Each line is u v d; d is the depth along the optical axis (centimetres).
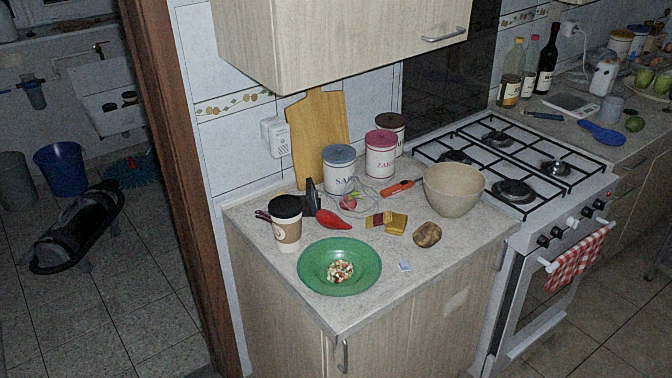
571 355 208.3
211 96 132.8
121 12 118.1
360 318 117.5
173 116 127.3
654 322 221.8
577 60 243.1
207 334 189.2
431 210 151.0
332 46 109.1
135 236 274.7
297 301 125.8
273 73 106.7
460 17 129.7
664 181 233.9
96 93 311.2
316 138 156.4
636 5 252.8
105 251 265.0
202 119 134.3
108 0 300.7
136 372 204.6
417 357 157.6
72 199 248.3
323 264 131.2
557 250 165.1
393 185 158.8
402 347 147.5
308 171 158.7
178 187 141.5
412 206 152.8
